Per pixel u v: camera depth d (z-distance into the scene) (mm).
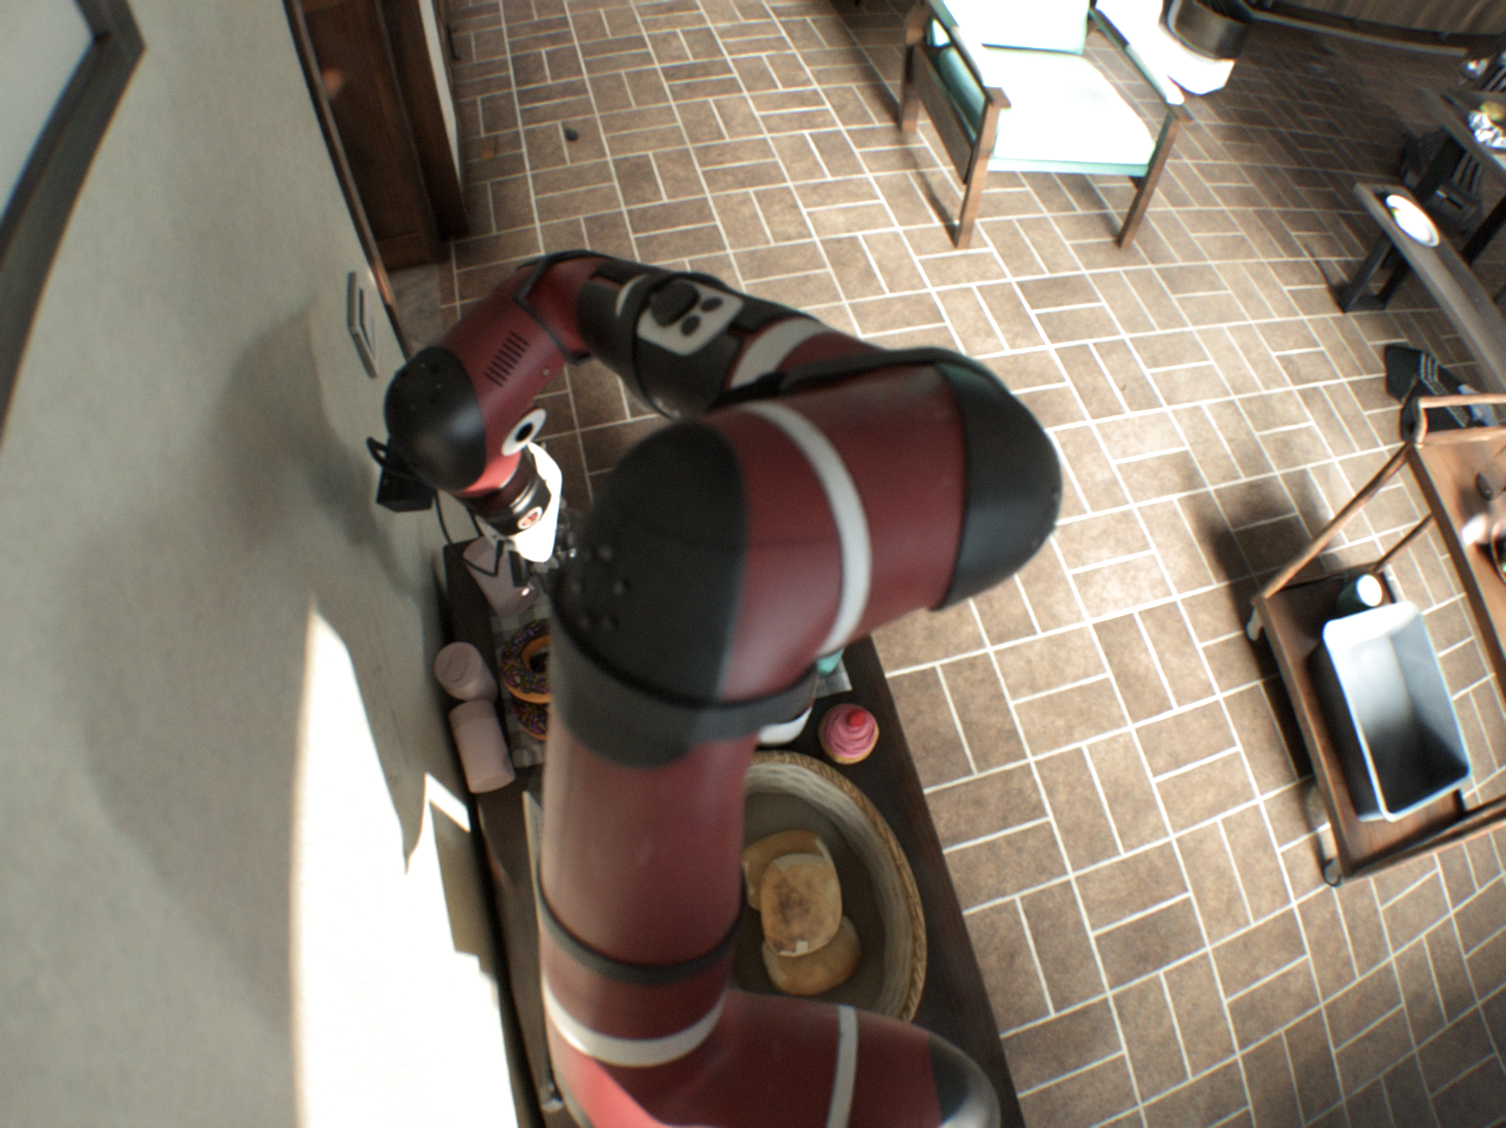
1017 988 1666
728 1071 497
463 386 630
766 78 2959
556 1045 482
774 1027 527
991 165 2320
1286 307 2563
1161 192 2780
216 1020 311
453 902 793
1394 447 2327
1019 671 1975
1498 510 1309
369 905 560
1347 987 1625
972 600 2051
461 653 935
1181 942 1700
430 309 2416
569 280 621
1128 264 2589
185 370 429
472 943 821
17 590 245
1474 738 1896
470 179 2677
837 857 925
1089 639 2013
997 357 2382
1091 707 1939
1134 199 2467
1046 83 2341
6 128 226
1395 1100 1483
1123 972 1675
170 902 307
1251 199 2823
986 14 2391
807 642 322
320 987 436
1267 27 3655
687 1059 468
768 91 2919
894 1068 508
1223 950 1687
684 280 549
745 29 3126
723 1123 487
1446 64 3879
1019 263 2558
